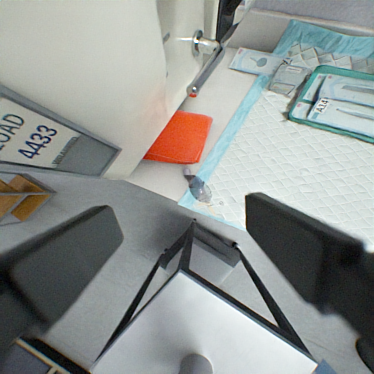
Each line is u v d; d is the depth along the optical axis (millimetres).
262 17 242
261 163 258
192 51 190
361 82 255
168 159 262
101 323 1049
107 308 1063
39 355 968
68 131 96
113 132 134
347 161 245
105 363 362
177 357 350
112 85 92
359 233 224
